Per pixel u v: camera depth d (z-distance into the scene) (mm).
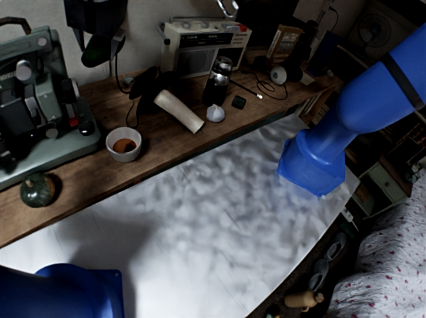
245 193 418
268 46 1023
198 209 375
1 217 290
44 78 283
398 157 1108
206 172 426
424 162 1457
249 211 396
